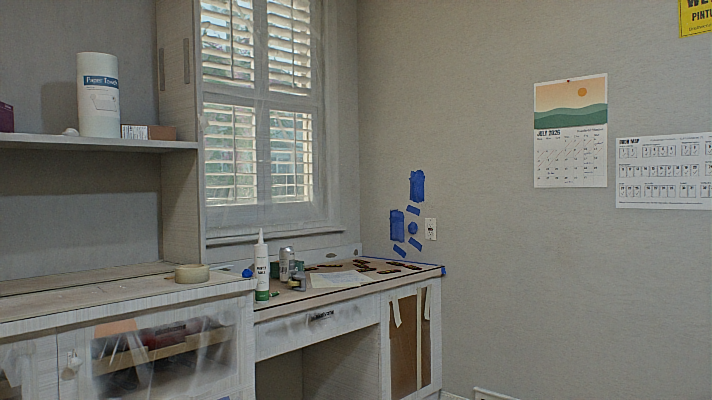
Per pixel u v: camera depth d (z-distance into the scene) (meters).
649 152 1.960
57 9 1.829
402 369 2.412
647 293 1.985
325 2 2.770
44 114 1.804
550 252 2.242
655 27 1.931
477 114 2.460
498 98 2.382
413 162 2.733
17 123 1.745
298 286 2.075
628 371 2.043
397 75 2.785
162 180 2.112
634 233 2.009
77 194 1.887
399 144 2.794
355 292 2.132
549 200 2.236
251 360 1.727
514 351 2.377
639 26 1.968
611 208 2.063
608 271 2.080
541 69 2.237
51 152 1.822
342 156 2.904
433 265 2.622
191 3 1.900
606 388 2.103
